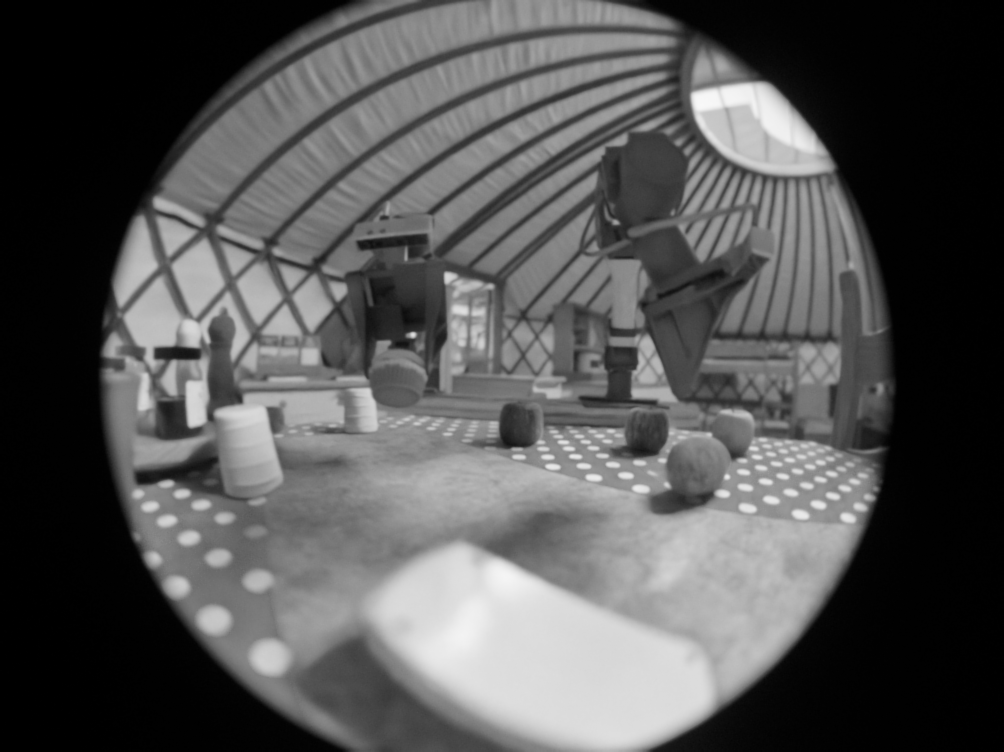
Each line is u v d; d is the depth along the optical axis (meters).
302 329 1.535
